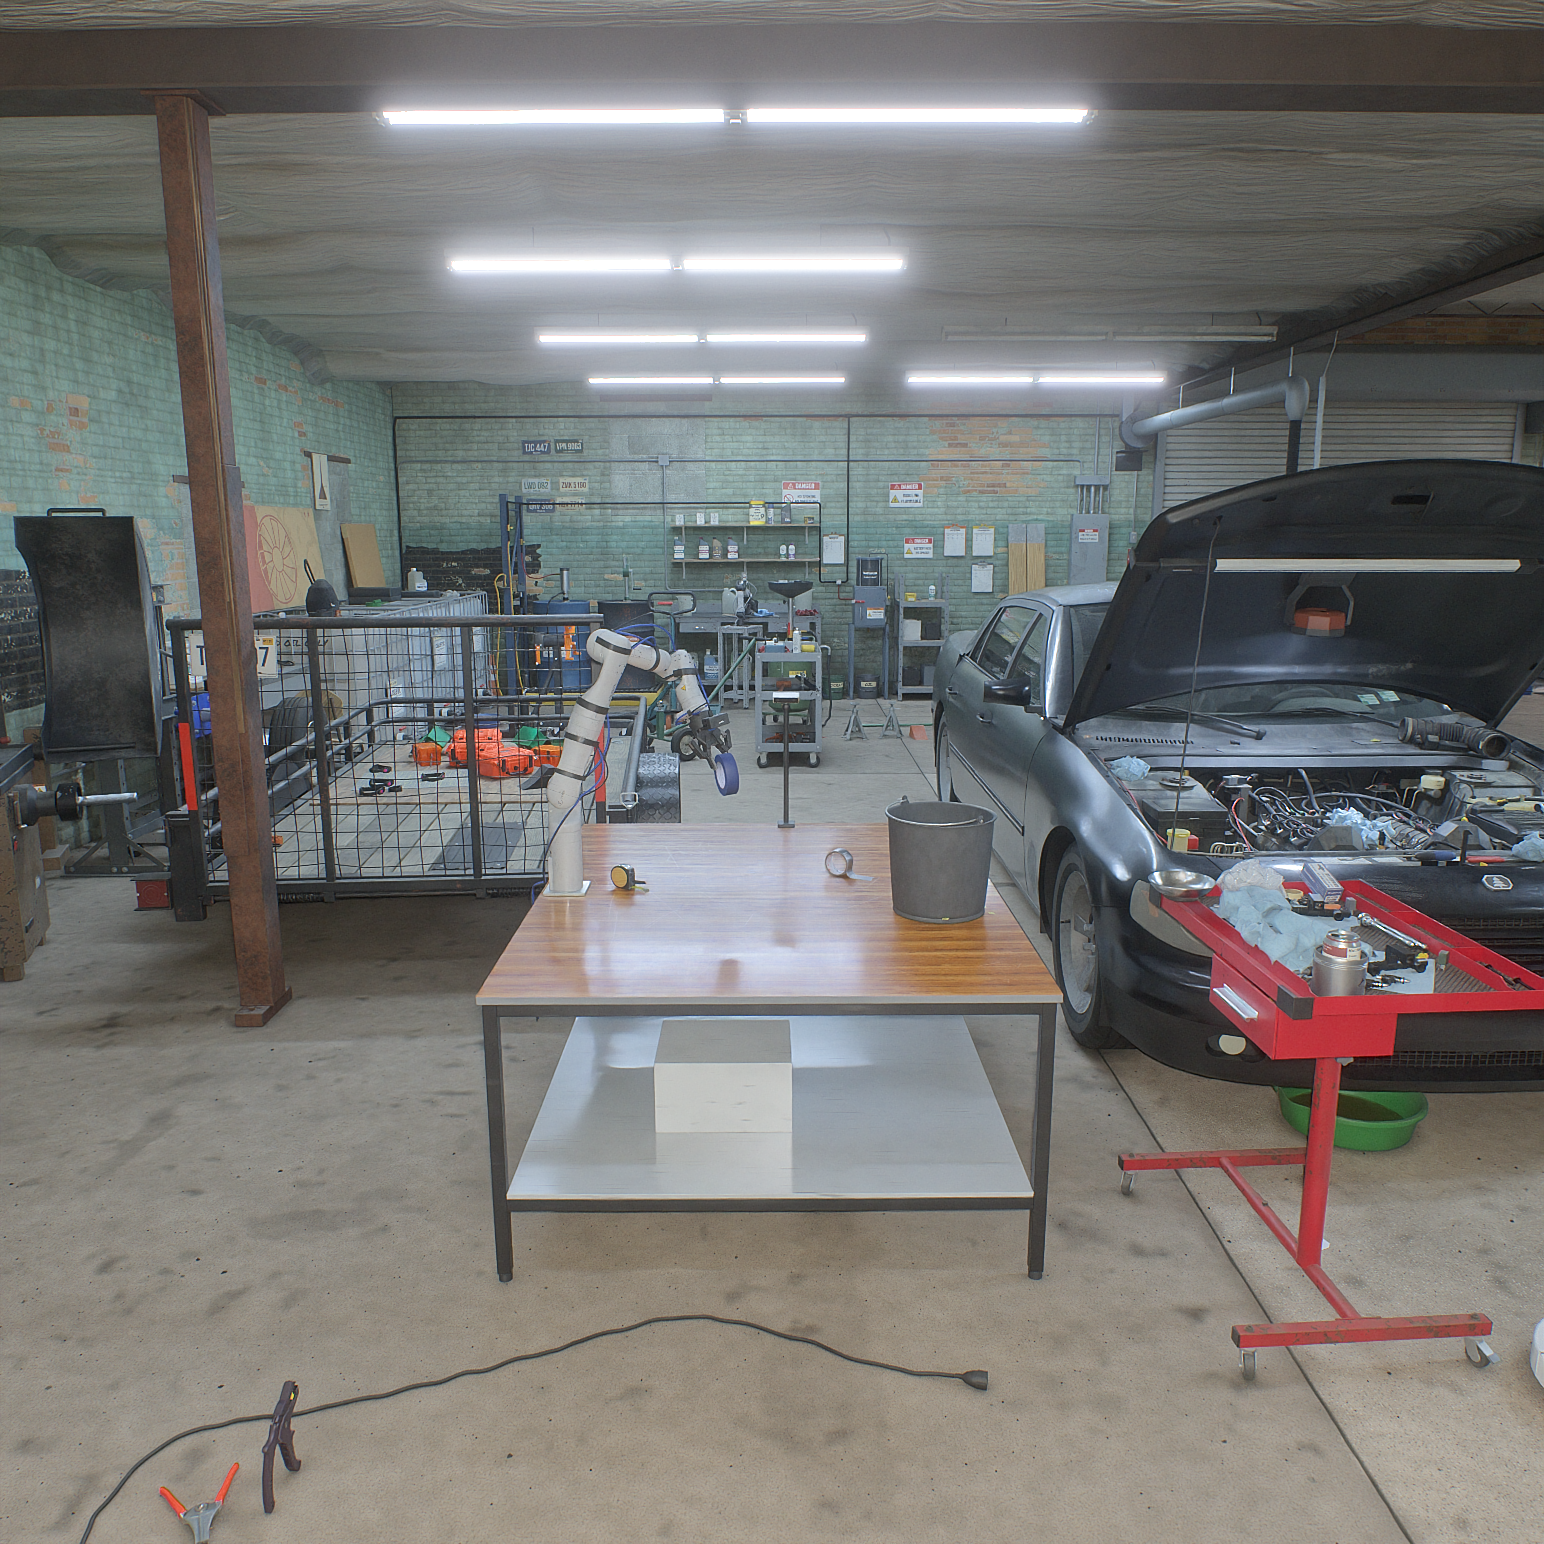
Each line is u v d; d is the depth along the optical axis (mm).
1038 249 6516
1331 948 2227
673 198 5419
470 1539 2050
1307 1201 2637
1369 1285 2737
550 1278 2781
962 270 6927
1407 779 4338
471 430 12264
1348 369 11721
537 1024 4226
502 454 12311
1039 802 4397
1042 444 12305
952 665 6802
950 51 3705
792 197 5399
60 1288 2735
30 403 6185
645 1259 2854
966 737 6002
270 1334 2581
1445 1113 3547
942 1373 2440
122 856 6075
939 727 7172
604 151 4958
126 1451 2244
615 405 12220
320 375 9986
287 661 7924
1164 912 3345
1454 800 4093
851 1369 2474
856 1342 2557
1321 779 4334
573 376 10085
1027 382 12183
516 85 3628
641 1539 2051
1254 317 8737
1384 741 4413
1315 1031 2279
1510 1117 3518
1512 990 2260
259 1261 2843
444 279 7134
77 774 6619
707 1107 2988
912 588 12594
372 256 6512
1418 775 4348
